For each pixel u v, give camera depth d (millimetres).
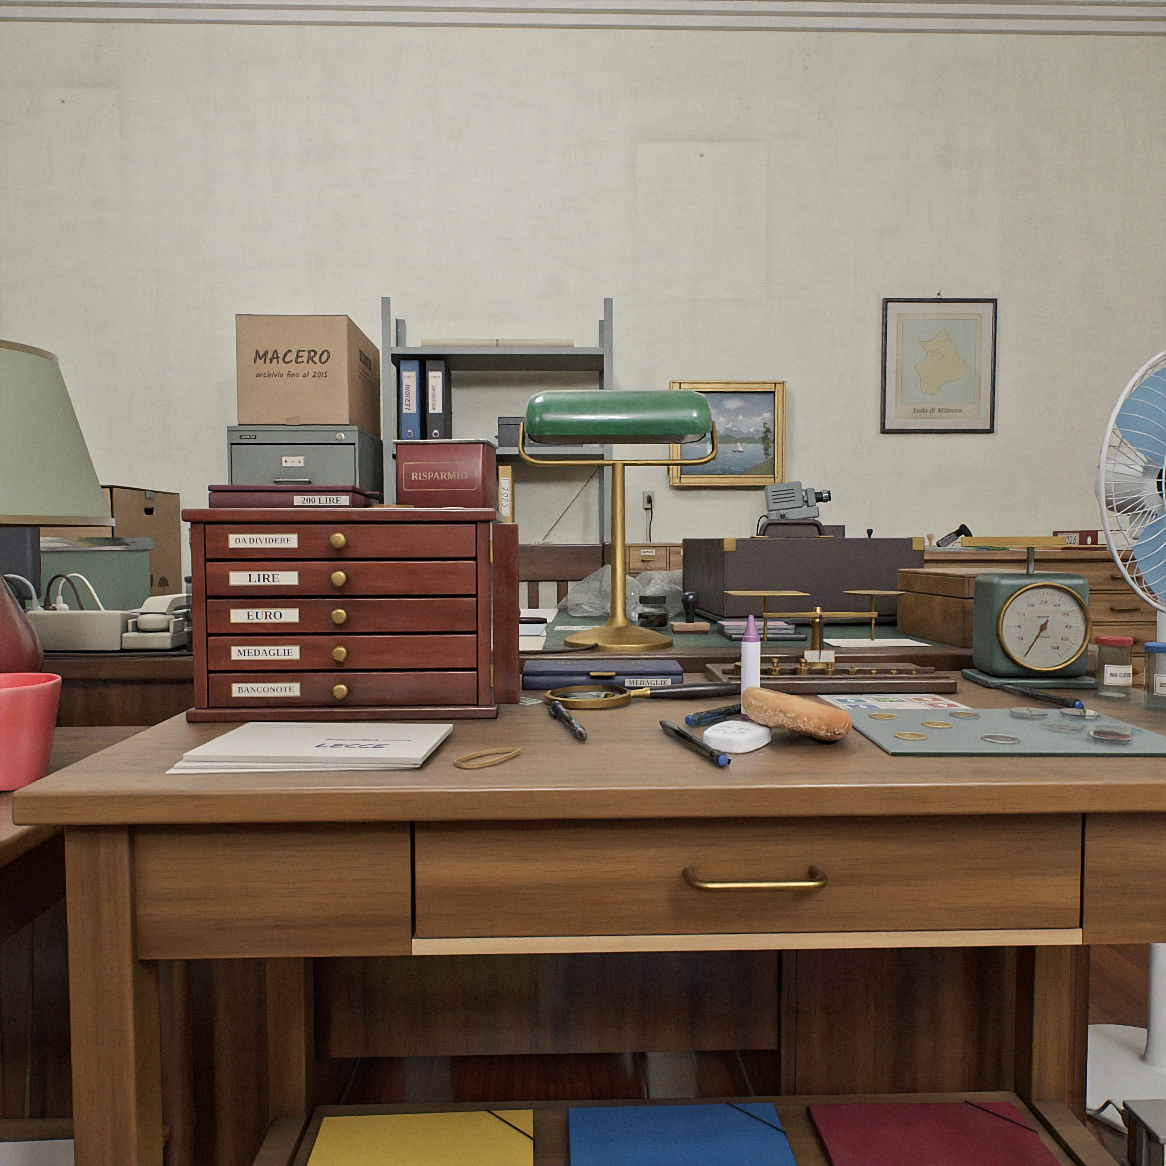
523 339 3528
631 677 970
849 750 688
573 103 3778
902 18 3765
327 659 808
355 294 3789
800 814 598
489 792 591
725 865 628
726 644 1216
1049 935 639
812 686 934
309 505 821
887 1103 1057
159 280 3764
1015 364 3881
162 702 1130
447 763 652
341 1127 1017
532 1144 987
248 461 3188
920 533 3903
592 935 632
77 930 610
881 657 1132
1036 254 3861
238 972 1148
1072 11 3749
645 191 3803
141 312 3768
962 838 632
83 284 3756
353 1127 1017
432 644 812
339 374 3191
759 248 3827
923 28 3771
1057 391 3891
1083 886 639
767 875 630
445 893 624
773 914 631
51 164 3730
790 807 597
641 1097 1434
